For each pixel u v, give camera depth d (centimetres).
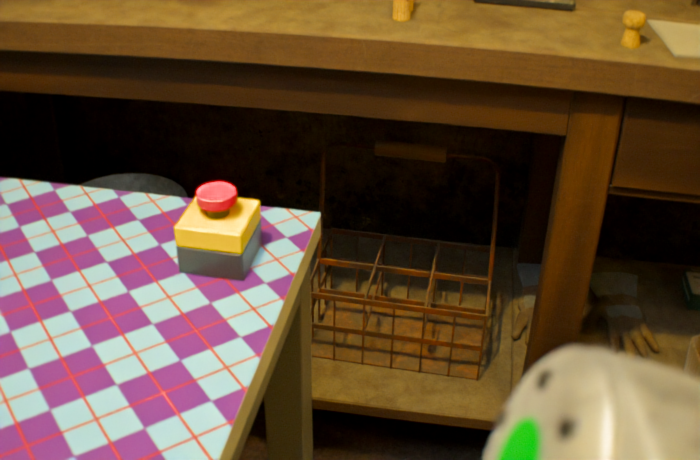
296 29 109.0
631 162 112.4
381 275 165.4
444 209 190.8
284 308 79.9
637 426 17.8
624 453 17.8
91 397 67.5
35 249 86.1
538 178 172.1
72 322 75.9
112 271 83.0
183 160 196.1
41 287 80.4
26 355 71.7
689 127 108.3
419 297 172.2
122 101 190.7
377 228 196.6
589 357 20.3
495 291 174.2
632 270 181.1
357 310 167.6
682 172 111.8
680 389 19.5
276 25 110.4
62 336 74.1
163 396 67.9
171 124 191.7
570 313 127.0
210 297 79.7
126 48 113.4
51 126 186.1
